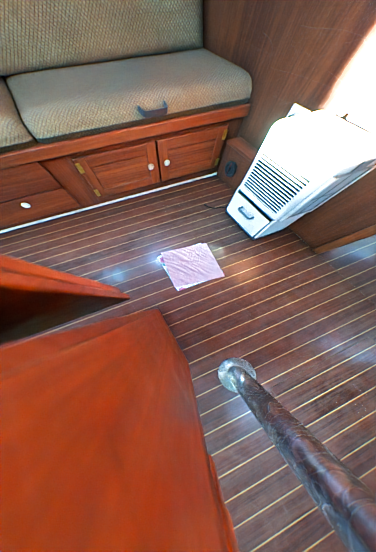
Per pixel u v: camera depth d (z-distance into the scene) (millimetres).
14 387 61
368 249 741
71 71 580
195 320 613
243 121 703
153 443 120
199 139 698
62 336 97
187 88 549
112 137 564
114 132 553
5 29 492
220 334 593
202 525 118
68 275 164
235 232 780
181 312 625
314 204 539
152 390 169
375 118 352
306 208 550
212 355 565
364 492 180
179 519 101
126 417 109
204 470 175
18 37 509
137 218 815
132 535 70
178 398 233
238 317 617
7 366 63
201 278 679
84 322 610
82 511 59
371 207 496
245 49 559
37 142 533
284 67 498
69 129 516
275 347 575
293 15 428
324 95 457
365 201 501
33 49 535
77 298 178
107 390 107
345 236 592
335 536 402
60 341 94
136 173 750
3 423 53
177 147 696
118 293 286
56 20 509
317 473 207
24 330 242
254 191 587
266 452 464
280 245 750
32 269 121
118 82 535
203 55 636
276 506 422
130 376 144
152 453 112
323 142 368
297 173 432
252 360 559
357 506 169
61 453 63
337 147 360
